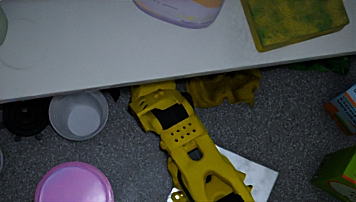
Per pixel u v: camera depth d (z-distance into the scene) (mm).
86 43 738
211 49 744
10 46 733
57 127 1023
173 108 935
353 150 982
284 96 1150
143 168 1120
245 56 745
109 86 739
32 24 738
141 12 746
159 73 737
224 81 1133
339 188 1045
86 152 1119
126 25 743
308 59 759
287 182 1129
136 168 1120
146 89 992
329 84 1158
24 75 729
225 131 1136
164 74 737
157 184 1118
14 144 1115
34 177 1109
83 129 1123
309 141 1141
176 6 678
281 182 1129
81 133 1122
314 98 1153
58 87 729
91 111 1128
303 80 1156
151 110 963
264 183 1114
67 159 1116
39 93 727
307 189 1129
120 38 741
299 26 720
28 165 1111
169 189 1117
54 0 743
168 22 740
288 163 1134
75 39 738
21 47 733
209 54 743
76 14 742
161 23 746
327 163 1089
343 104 1067
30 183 1107
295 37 719
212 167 906
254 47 747
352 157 969
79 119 1125
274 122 1143
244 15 752
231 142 1134
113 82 733
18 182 1106
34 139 1118
